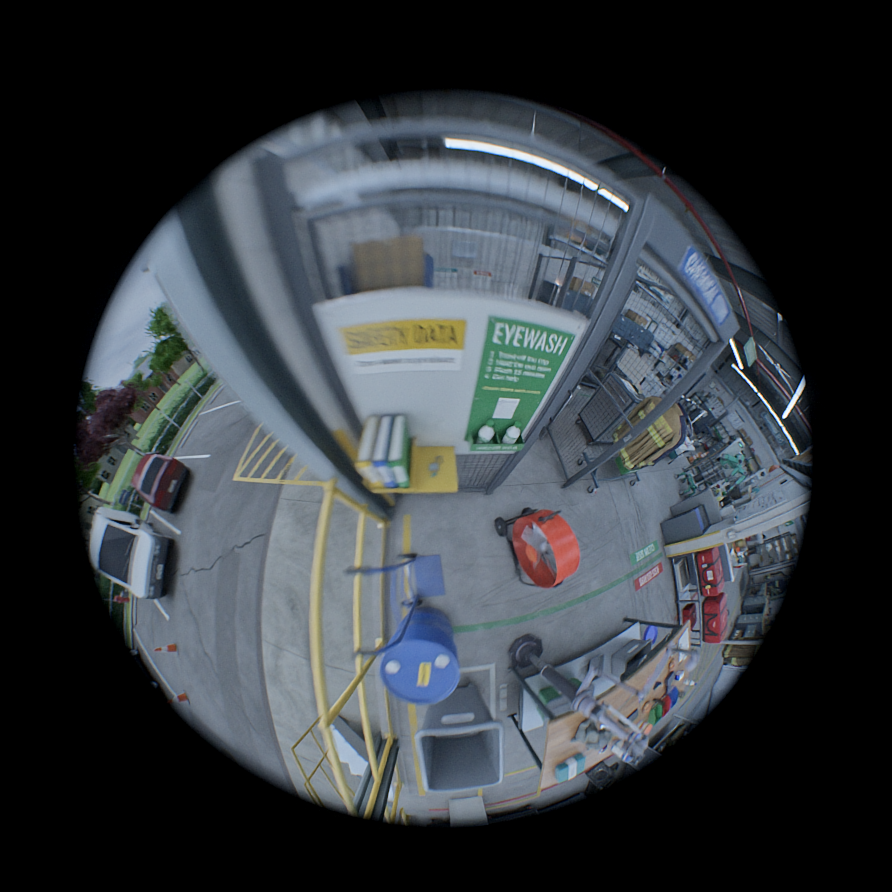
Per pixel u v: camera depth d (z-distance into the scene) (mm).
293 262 224
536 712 534
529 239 1432
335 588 2167
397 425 761
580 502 1903
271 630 1502
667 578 1165
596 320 393
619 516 1775
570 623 1167
